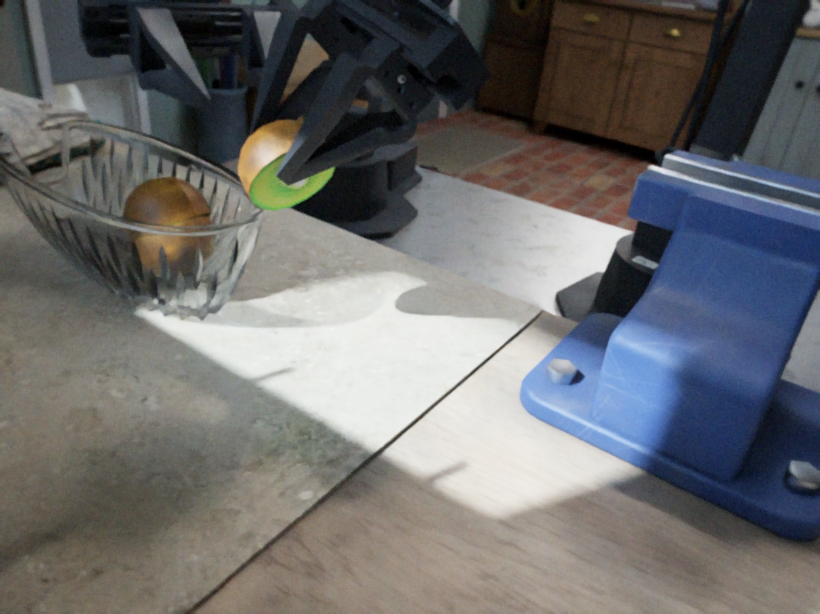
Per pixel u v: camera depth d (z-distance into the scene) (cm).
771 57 59.0
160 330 43.2
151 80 44.6
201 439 35.0
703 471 34.7
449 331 46.2
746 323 35.9
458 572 29.7
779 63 59.7
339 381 40.3
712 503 34.8
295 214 60.9
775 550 32.4
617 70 374.7
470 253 84.2
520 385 42.1
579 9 374.5
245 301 47.2
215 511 31.0
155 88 44.5
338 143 36.4
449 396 40.5
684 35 349.0
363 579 29.0
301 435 35.9
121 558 28.4
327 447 35.3
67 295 45.8
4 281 46.6
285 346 42.9
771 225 36.0
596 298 73.6
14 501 30.5
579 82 390.1
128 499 31.2
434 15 32.0
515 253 85.4
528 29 416.1
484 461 35.9
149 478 32.4
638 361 34.6
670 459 35.3
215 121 264.4
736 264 37.1
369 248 56.3
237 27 51.3
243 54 49.9
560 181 347.8
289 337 43.8
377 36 35.0
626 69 368.9
